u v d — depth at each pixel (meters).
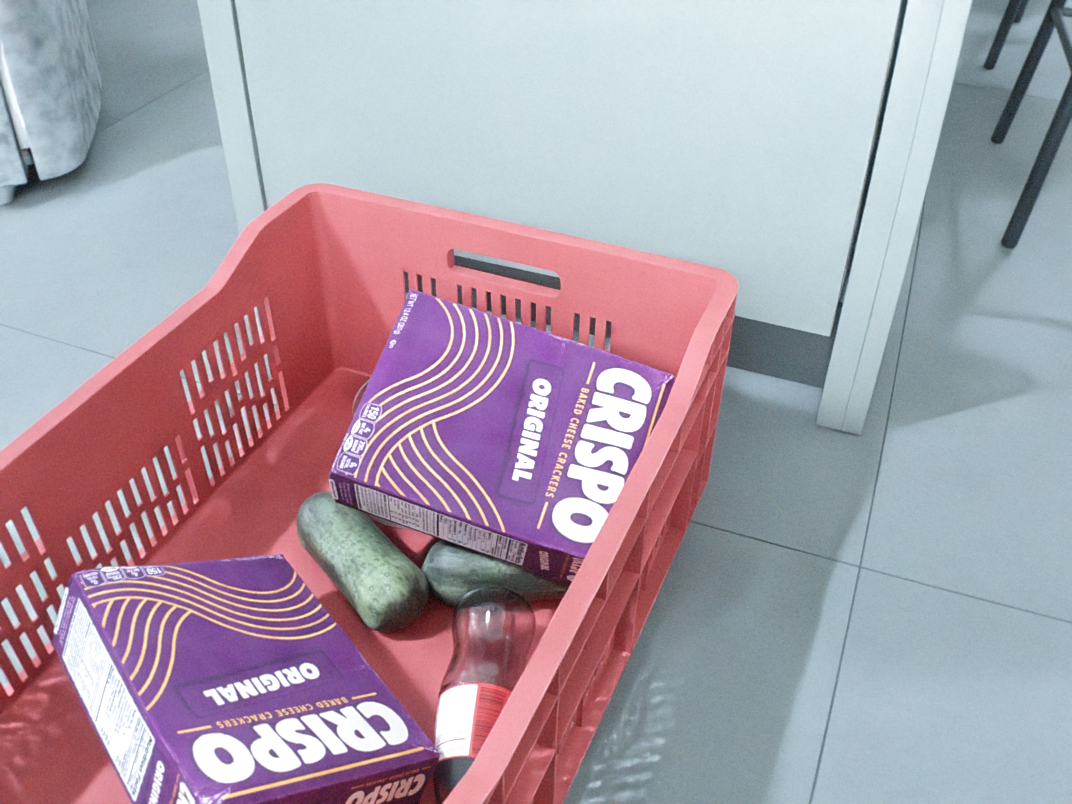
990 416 0.958
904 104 0.741
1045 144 1.148
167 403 0.763
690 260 0.894
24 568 0.660
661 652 0.738
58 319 1.088
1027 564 0.804
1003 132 1.458
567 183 0.896
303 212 0.871
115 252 1.204
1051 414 0.960
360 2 0.867
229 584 0.658
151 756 0.524
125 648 0.569
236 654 0.603
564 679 0.536
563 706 0.584
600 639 0.624
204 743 0.525
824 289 0.859
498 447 0.699
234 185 1.051
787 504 0.863
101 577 0.614
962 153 1.443
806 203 0.819
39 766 0.637
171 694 0.551
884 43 0.721
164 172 1.380
